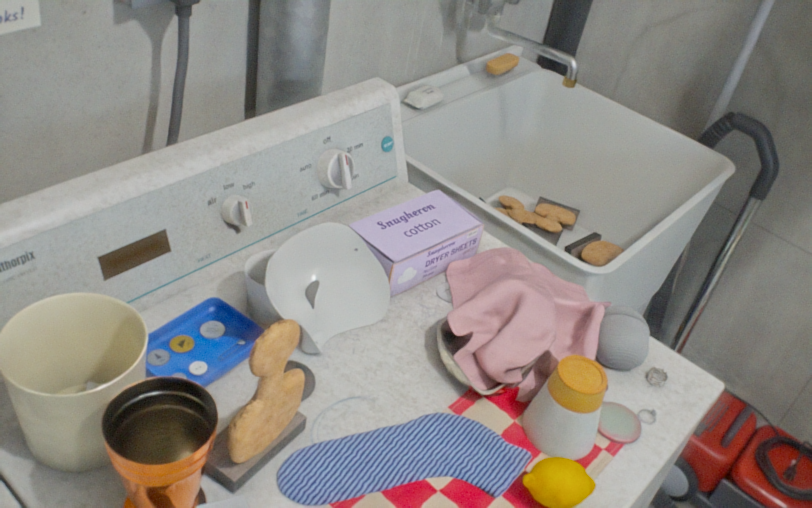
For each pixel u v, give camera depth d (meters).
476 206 1.298
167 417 0.682
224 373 0.828
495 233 1.295
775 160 1.569
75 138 1.041
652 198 1.691
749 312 1.922
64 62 0.970
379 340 0.914
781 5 1.608
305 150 1.020
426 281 1.013
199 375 0.824
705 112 1.806
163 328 0.851
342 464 0.767
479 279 1.015
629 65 1.887
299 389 0.736
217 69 1.167
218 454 0.731
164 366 0.826
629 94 1.915
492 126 1.717
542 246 1.228
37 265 0.783
